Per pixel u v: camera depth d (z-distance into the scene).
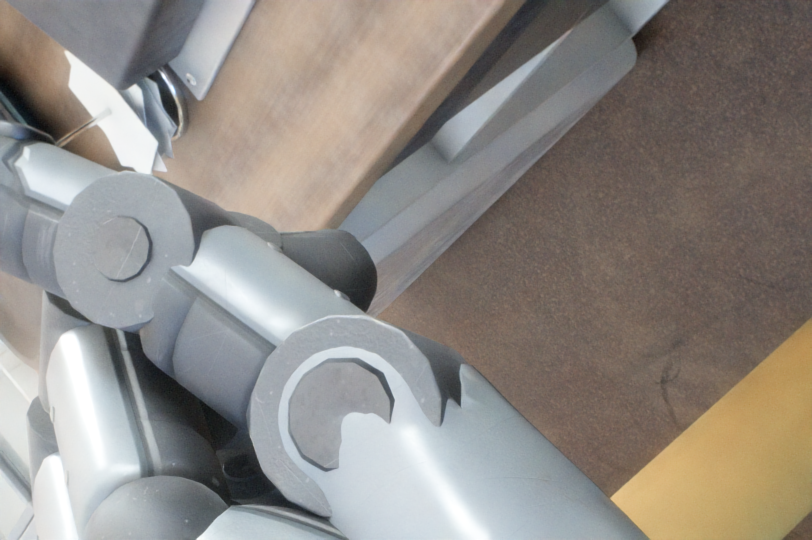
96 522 0.189
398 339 0.181
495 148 1.962
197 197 0.203
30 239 0.201
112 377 0.206
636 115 2.202
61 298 0.219
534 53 1.226
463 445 0.179
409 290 2.934
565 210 2.448
